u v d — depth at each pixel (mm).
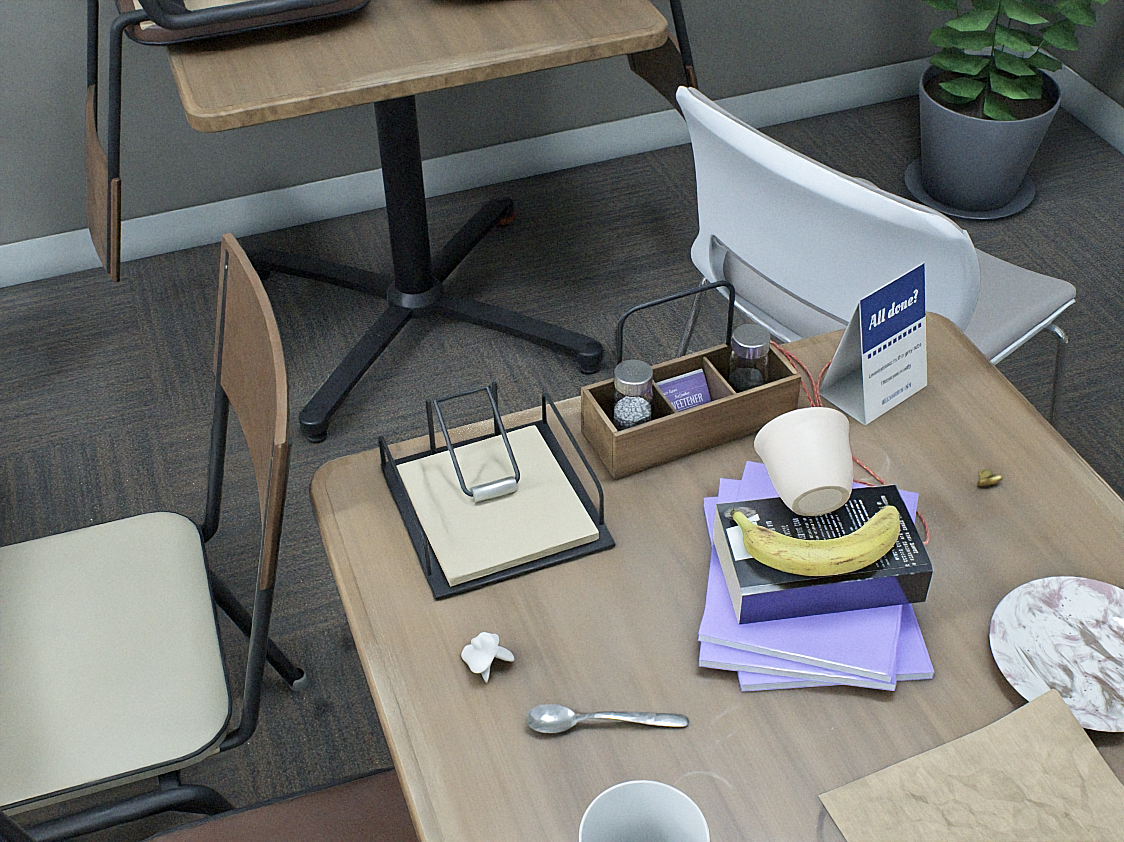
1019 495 1355
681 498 1359
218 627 1627
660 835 1020
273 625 2205
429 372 2672
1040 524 1325
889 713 1164
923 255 1730
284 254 2871
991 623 1213
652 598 1263
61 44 2626
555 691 1187
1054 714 1139
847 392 1474
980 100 2969
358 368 2580
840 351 1424
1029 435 1420
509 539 1297
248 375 1510
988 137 2879
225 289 1545
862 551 1170
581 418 1422
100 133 2768
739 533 1222
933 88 3011
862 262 1818
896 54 3359
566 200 3120
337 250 2986
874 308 1375
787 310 2069
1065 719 1135
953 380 1487
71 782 1467
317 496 1370
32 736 1493
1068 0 2755
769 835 1080
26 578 1661
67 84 2680
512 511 1325
